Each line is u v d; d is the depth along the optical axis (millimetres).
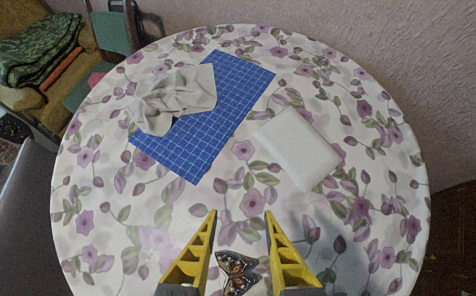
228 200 441
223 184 454
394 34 509
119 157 471
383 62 626
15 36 836
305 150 487
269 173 468
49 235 589
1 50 780
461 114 563
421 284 679
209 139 492
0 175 721
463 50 422
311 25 658
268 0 641
